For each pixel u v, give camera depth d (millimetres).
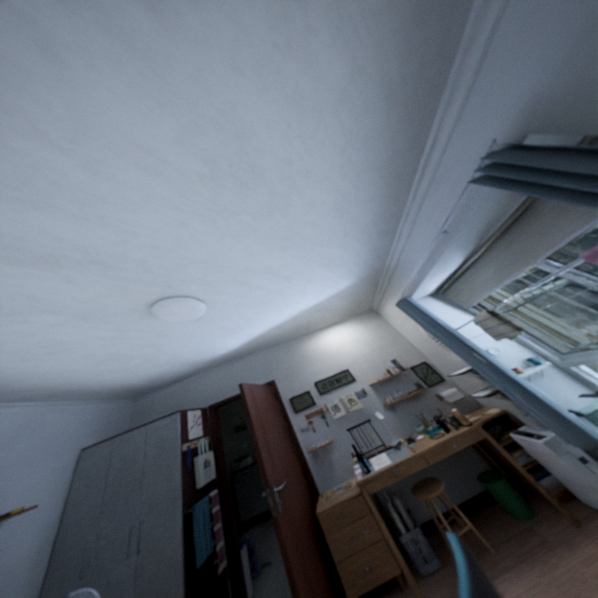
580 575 1041
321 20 626
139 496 1748
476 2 711
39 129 608
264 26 597
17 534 1514
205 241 1136
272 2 568
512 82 780
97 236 914
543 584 1067
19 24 472
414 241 1702
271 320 2315
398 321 2818
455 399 2190
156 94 632
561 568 1100
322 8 607
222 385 2866
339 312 2906
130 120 658
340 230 1459
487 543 1346
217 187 922
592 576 1019
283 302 2058
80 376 1858
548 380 1603
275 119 790
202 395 2813
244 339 2496
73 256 950
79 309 1219
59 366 1619
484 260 1678
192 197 919
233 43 603
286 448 2019
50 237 852
